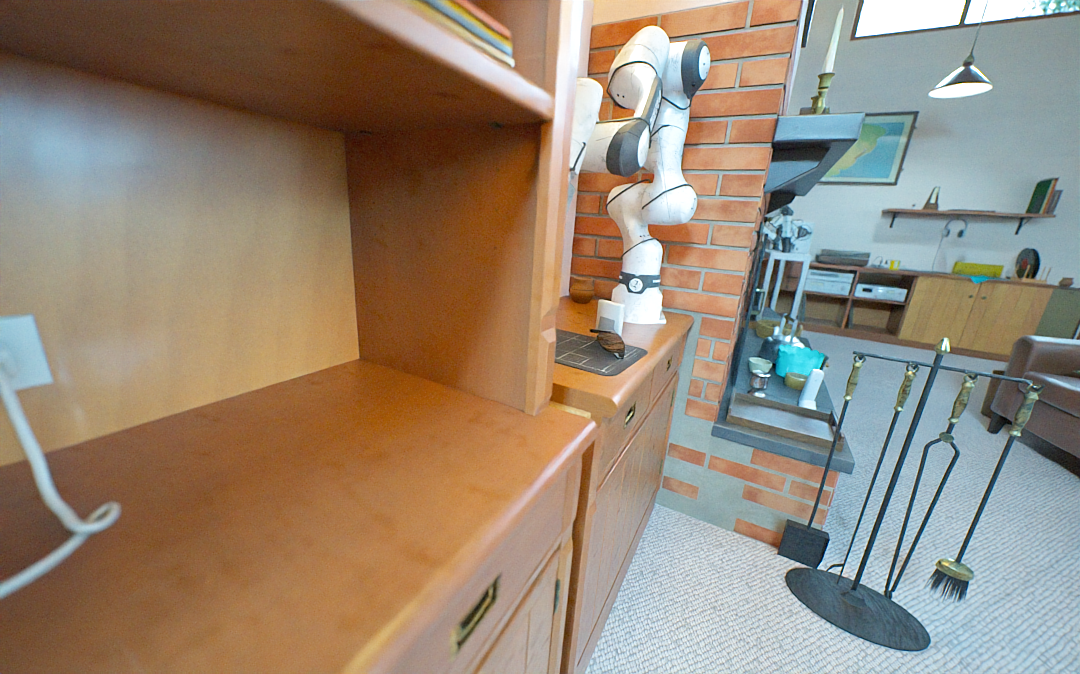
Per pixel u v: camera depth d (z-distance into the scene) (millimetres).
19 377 396
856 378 1041
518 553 470
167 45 313
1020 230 4006
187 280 502
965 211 3979
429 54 298
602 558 892
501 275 556
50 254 402
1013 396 2246
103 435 461
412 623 280
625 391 697
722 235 1252
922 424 2432
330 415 539
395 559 324
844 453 1257
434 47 299
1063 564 1406
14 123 368
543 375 561
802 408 1499
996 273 4014
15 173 374
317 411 547
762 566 1311
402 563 321
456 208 568
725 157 1201
